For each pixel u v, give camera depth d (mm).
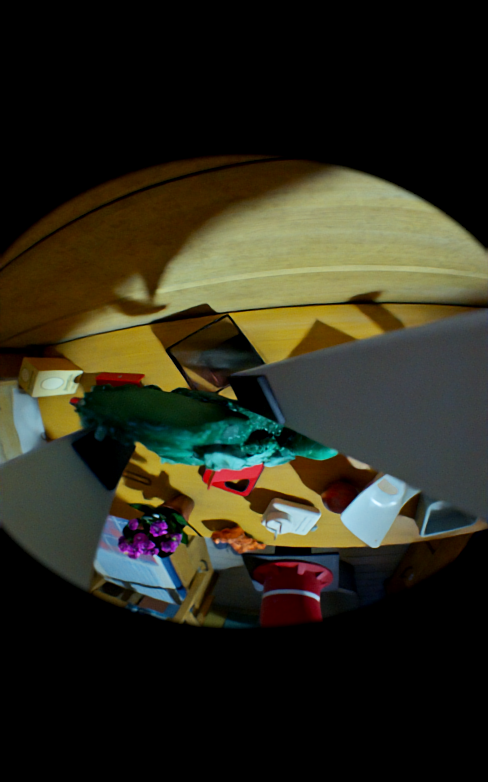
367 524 214
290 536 292
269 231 106
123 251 113
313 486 274
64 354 343
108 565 975
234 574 1261
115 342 313
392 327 229
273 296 226
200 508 318
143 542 198
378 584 1027
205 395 76
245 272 165
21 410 693
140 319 281
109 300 197
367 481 257
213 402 74
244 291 209
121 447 58
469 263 110
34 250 87
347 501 218
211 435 53
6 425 857
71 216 67
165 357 296
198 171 57
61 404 360
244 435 60
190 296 213
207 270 157
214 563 1279
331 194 70
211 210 84
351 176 55
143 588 948
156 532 201
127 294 188
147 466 329
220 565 1270
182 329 285
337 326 243
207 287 193
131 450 64
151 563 830
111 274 143
